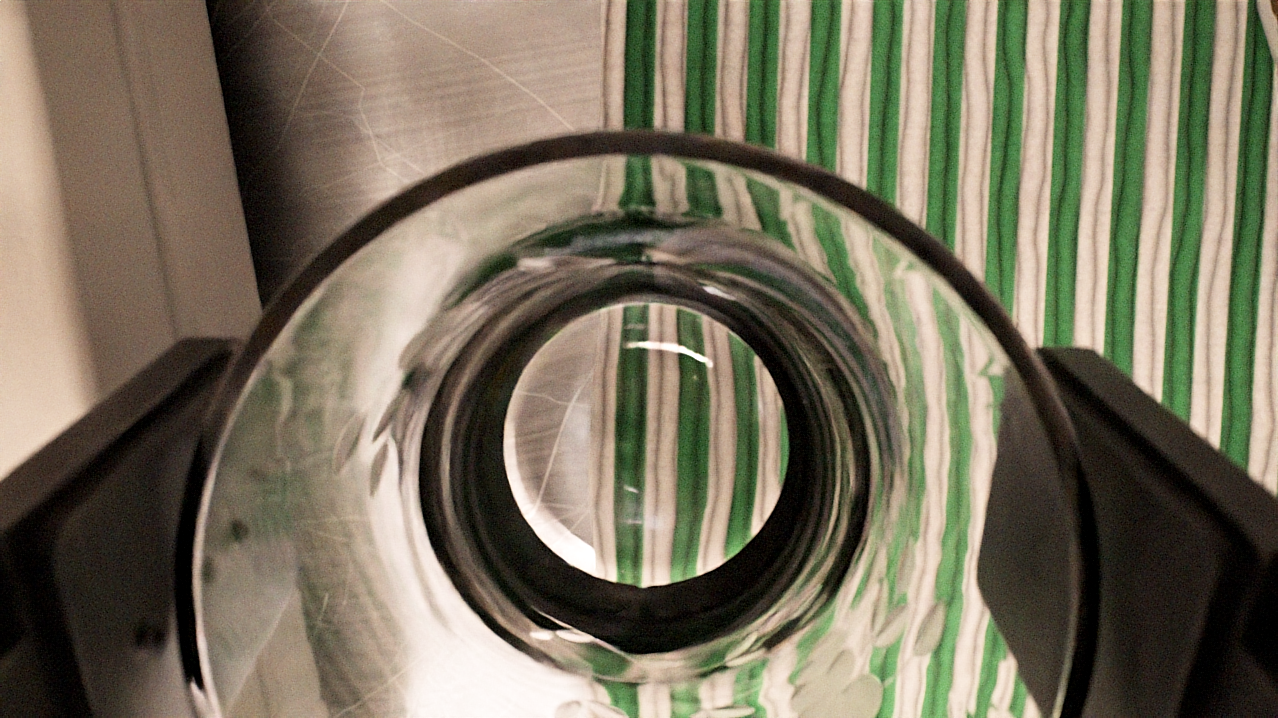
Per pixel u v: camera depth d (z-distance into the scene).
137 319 0.125
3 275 0.111
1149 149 0.173
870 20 0.173
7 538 0.061
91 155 0.120
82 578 0.066
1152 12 0.172
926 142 0.174
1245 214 0.174
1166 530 0.069
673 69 0.174
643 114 0.174
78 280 0.113
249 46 0.178
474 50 0.177
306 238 0.180
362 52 0.178
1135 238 0.174
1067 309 0.175
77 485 0.068
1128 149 0.173
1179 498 0.069
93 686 0.067
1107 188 0.174
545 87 0.178
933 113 0.174
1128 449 0.076
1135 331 0.176
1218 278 0.175
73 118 0.117
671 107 0.174
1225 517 0.065
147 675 0.075
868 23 0.173
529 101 0.178
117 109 0.128
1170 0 0.172
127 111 0.130
